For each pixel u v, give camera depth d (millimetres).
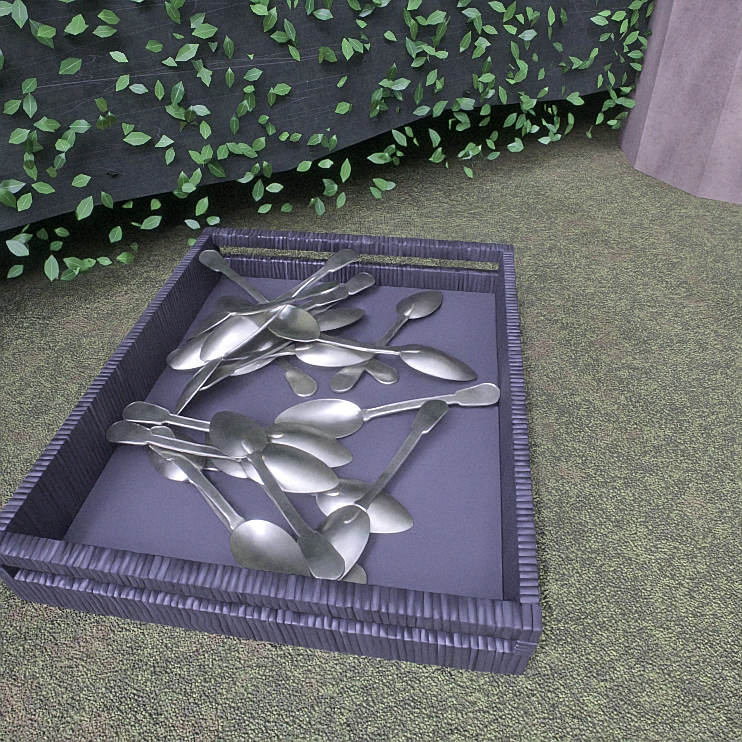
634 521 479
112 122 620
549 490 506
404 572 430
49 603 421
